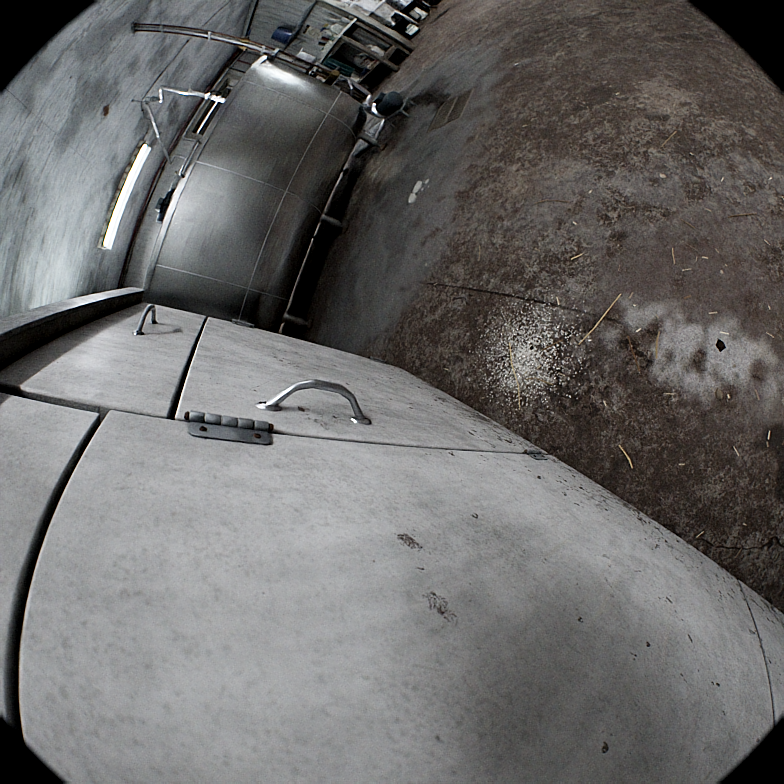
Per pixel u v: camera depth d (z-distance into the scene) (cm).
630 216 46.7
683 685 5.3
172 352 27.9
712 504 30.1
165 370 22.7
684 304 38.2
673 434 39.4
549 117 62.6
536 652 9.1
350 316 151.1
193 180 105.2
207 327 47.5
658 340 43.3
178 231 114.1
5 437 5.8
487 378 78.6
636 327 47.4
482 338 81.7
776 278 18.5
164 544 8.3
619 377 50.1
